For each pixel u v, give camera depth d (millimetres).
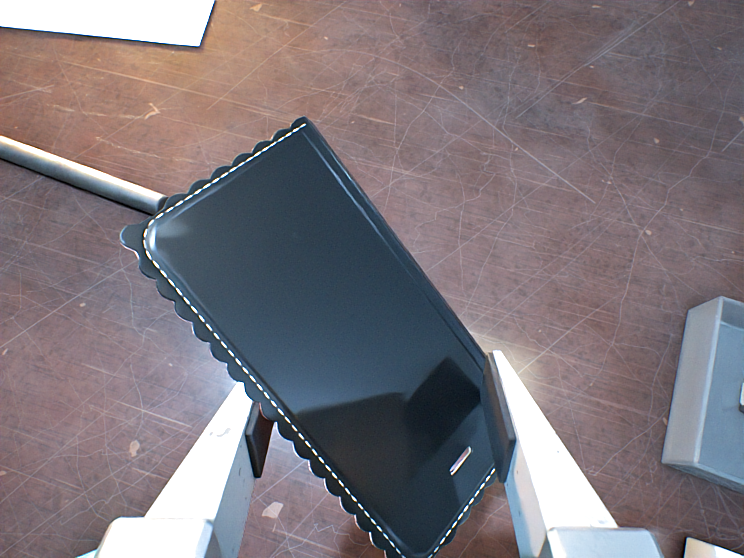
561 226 338
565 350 310
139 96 390
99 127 382
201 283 127
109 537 95
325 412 135
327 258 143
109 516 289
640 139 358
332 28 405
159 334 324
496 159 357
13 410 311
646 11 397
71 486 295
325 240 144
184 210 128
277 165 141
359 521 135
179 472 111
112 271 341
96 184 346
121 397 311
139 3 421
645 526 275
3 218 358
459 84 381
